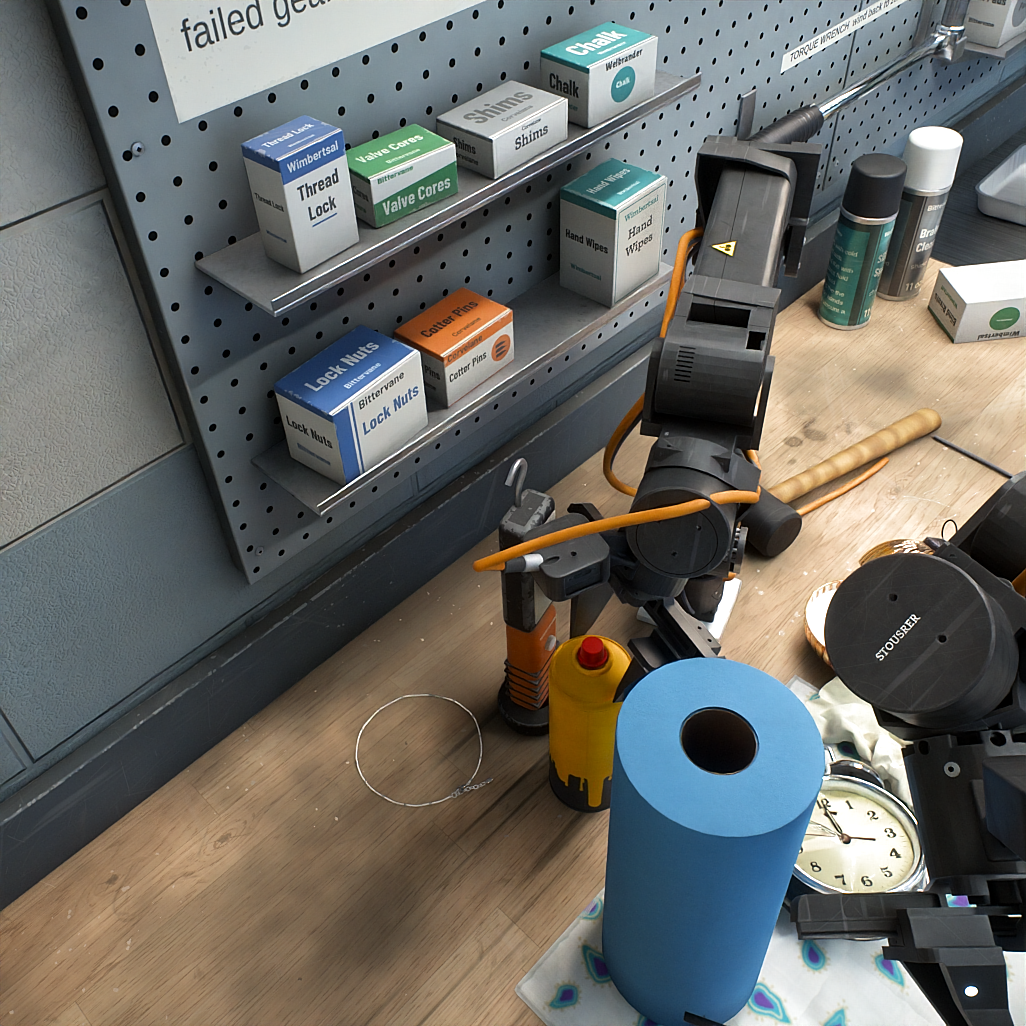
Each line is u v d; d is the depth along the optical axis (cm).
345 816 86.0
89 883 82.9
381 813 86.0
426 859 83.0
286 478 75.1
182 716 86.1
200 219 63.9
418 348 78.3
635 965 69.3
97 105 55.9
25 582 70.5
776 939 77.4
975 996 39.2
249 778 88.9
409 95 71.3
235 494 77.4
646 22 86.3
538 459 108.4
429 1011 74.8
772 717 58.7
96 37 54.3
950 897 79.3
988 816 37.6
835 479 112.6
